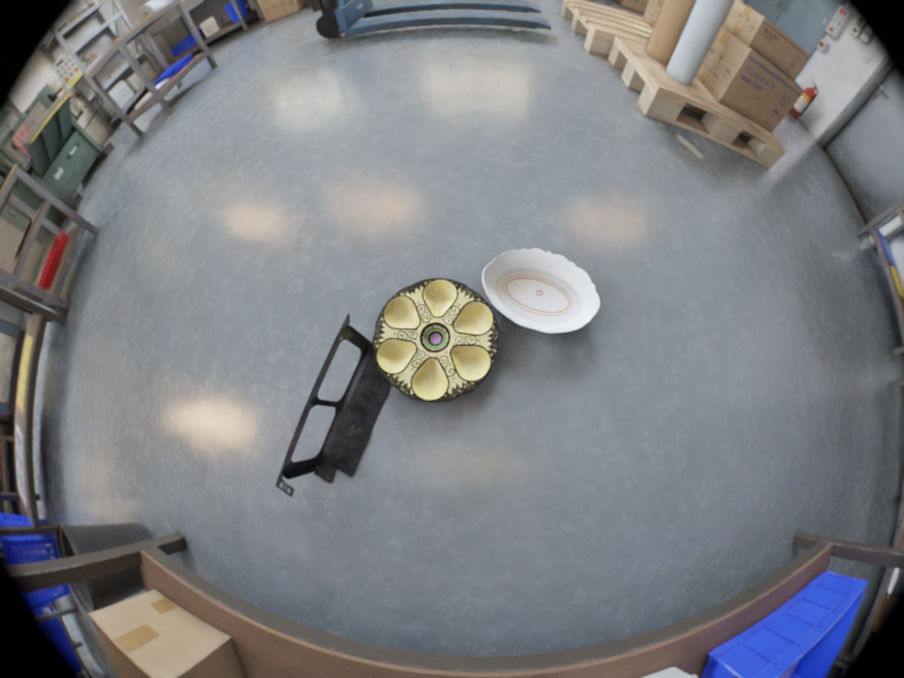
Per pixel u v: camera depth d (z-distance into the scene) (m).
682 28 0.535
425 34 1.002
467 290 0.568
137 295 0.636
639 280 0.598
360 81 0.861
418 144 0.724
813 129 0.978
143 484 0.469
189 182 0.767
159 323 0.601
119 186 0.882
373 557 0.456
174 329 0.594
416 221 0.646
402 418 0.531
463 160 0.700
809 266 0.619
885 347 0.497
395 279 0.607
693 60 0.562
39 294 0.438
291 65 0.995
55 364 0.575
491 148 0.712
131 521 0.428
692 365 0.541
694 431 0.502
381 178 0.690
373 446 0.517
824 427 0.459
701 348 0.551
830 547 0.224
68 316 0.646
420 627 0.409
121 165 0.975
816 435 0.457
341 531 0.470
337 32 1.040
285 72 0.971
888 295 0.587
